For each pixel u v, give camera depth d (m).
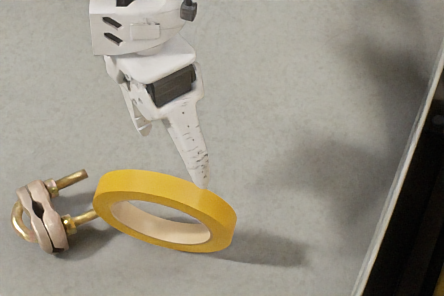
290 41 0.984
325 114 0.949
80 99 0.971
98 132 0.955
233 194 0.921
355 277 0.880
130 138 0.951
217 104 0.960
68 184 0.904
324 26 0.989
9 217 0.925
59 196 0.930
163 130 0.952
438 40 0.974
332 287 0.878
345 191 0.915
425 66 0.963
